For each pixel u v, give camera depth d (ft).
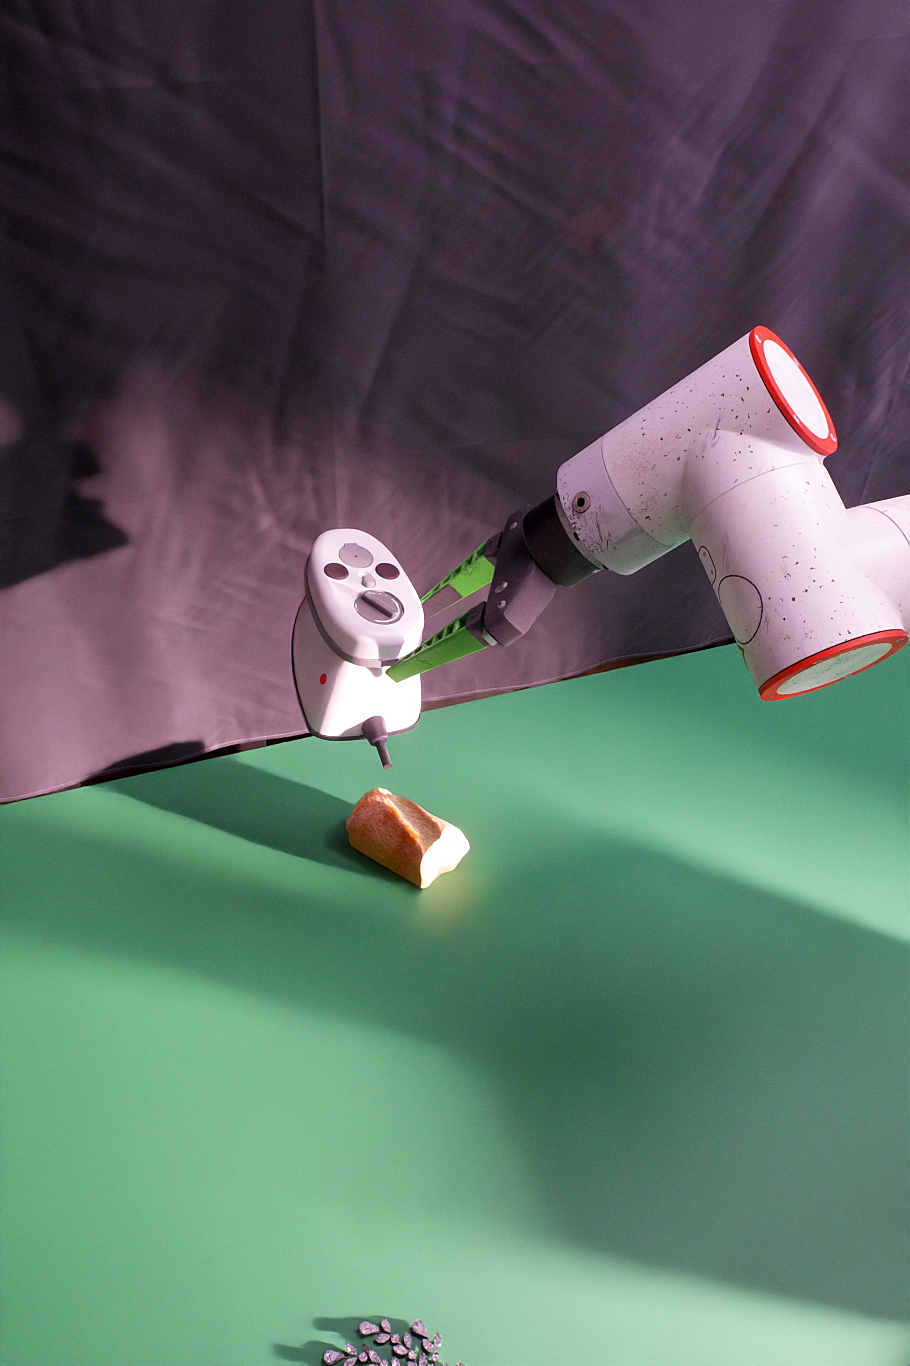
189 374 2.845
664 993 3.060
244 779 3.599
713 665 4.091
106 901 3.230
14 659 3.181
